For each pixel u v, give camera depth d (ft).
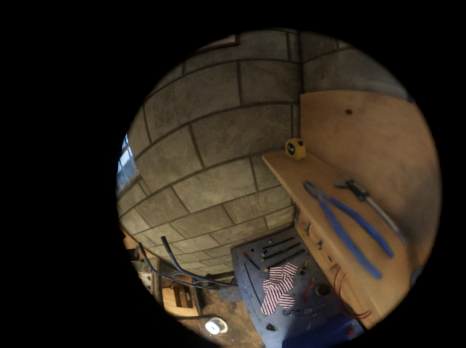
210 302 2.445
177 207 1.285
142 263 1.008
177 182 1.106
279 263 2.126
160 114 0.493
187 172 1.109
